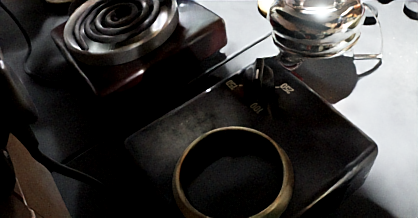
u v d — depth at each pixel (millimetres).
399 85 350
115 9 387
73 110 385
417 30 400
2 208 155
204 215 210
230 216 214
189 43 358
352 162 232
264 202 217
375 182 288
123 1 393
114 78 333
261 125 261
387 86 351
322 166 233
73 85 411
